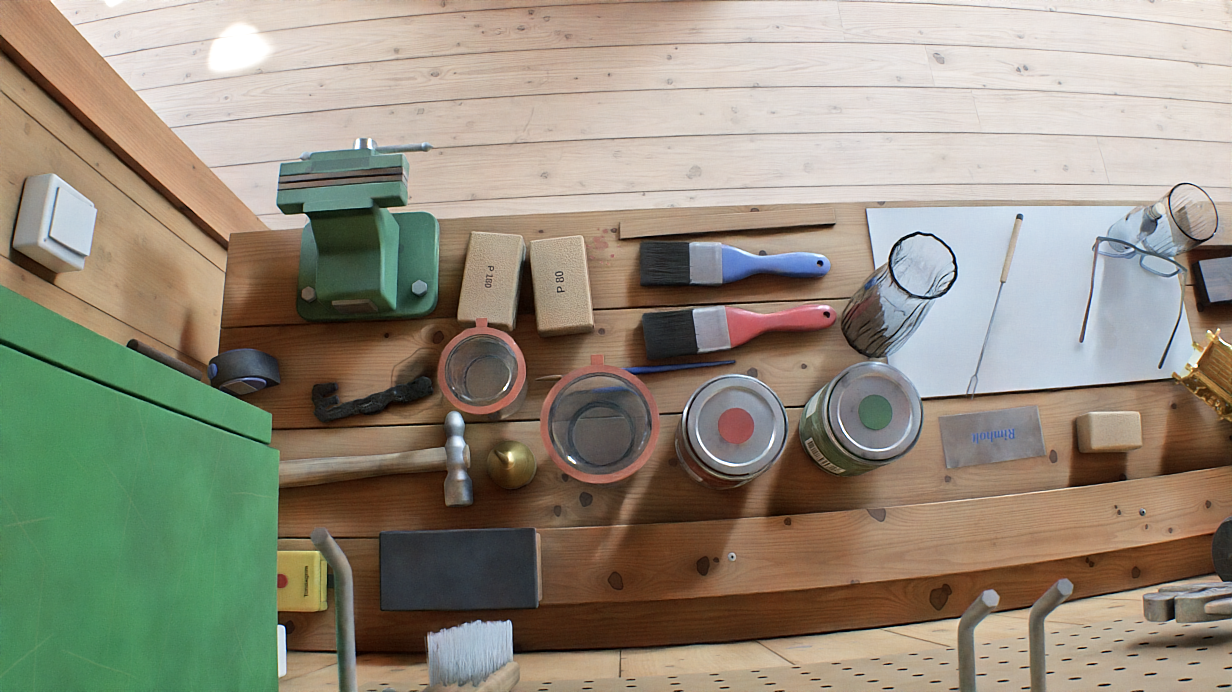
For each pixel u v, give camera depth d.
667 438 0.876
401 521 0.850
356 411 0.874
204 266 1.023
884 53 2.038
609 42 2.038
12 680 0.205
